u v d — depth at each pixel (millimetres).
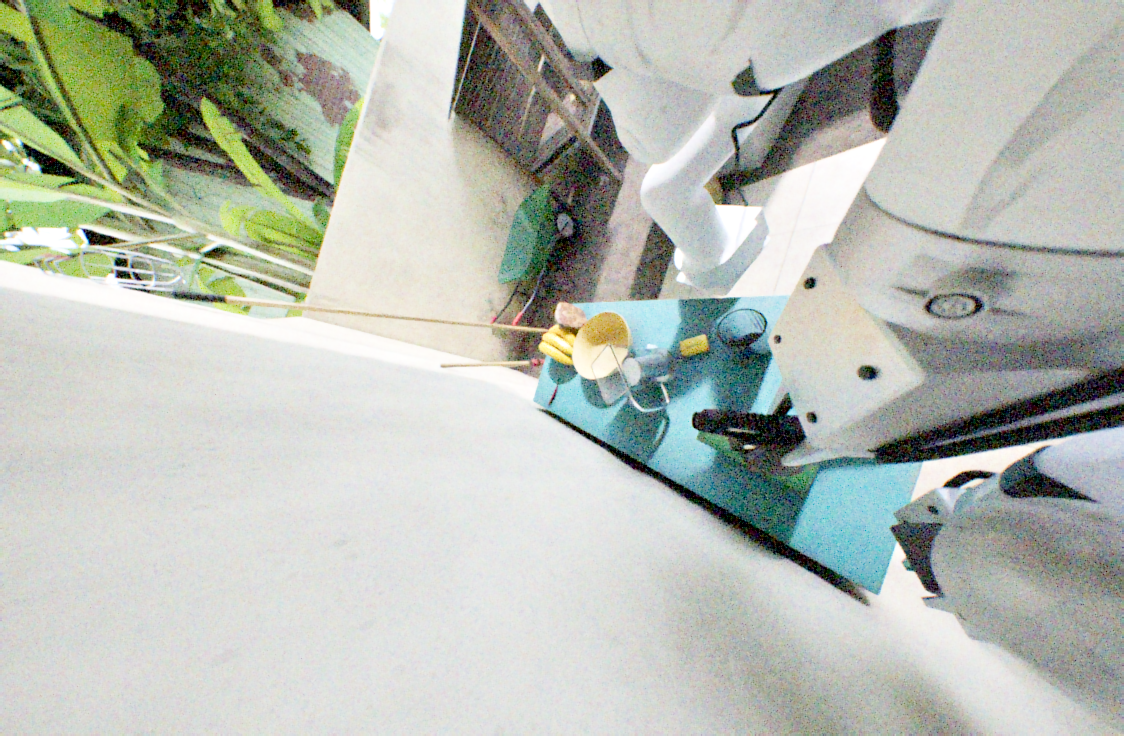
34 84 2331
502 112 2121
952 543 104
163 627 121
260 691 111
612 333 707
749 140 1208
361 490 252
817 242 1062
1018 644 87
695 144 319
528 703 133
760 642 213
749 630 223
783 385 189
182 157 2872
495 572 205
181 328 620
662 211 374
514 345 2766
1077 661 74
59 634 110
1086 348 64
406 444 374
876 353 86
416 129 1879
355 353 974
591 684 149
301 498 221
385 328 2010
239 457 247
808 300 122
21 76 2557
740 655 196
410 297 2072
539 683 143
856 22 73
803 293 125
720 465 445
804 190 1139
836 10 68
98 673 104
